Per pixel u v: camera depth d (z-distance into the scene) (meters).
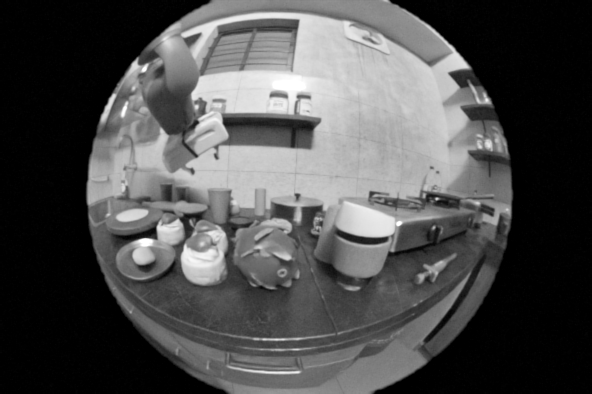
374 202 0.425
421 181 0.831
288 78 0.642
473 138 0.554
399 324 0.147
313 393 0.215
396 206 0.360
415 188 0.829
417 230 0.277
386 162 0.772
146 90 0.150
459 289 0.320
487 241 0.230
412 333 0.478
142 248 0.170
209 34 0.490
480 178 0.538
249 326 0.128
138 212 0.299
